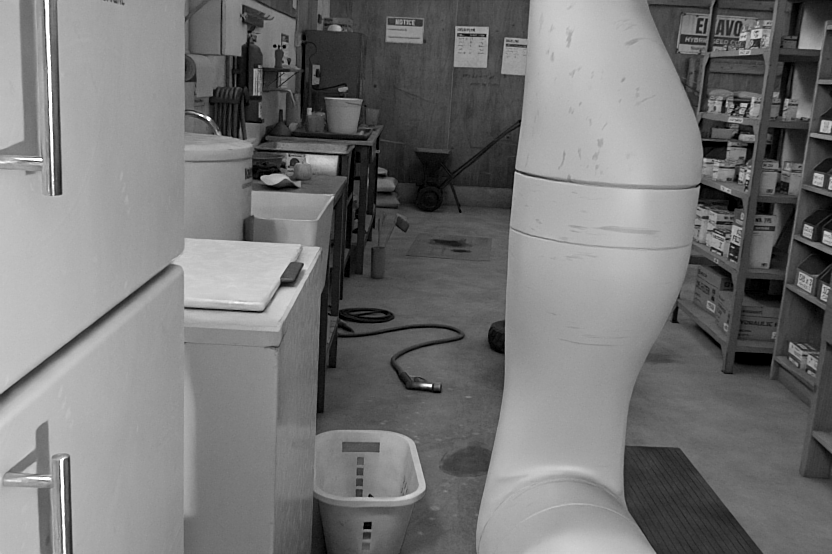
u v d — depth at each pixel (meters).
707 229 4.759
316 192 3.302
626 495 2.900
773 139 4.875
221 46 3.999
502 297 5.458
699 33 8.849
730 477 3.086
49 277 0.681
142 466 0.964
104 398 0.826
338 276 3.911
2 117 0.588
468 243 7.150
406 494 2.518
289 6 6.556
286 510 1.657
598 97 0.424
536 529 0.472
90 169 0.755
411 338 4.512
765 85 3.923
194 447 1.452
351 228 5.673
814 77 4.514
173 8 0.980
